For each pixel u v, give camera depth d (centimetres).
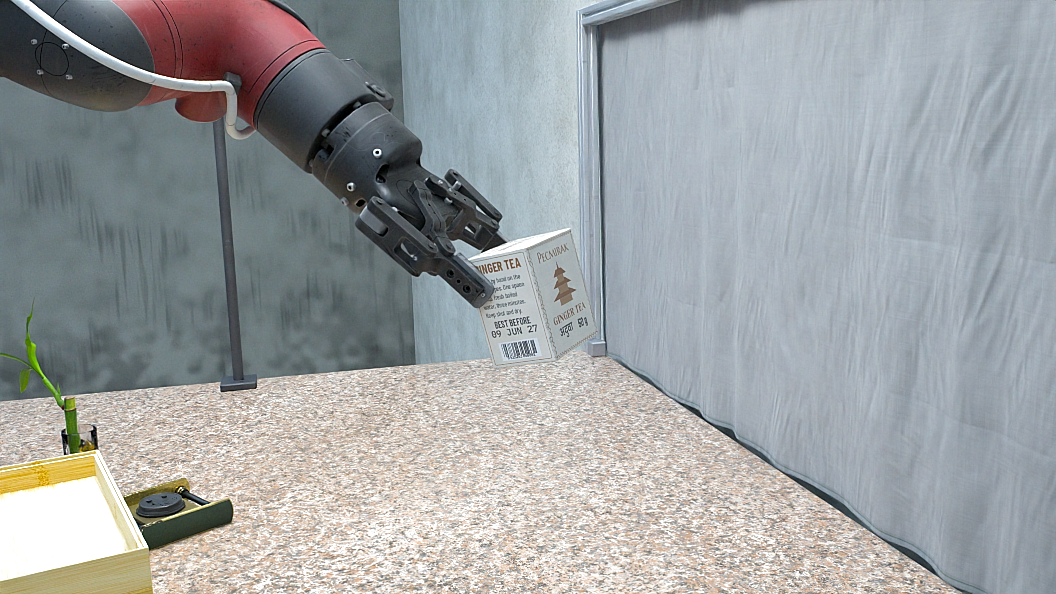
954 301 89.3
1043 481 80.7
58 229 408.7
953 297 89.5
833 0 105.4
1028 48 79.5
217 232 425.4
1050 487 80.0
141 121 410.4
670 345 154.5
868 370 103.6
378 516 111.7
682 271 149.0
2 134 397.5
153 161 414.1
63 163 405.2
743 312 130.4
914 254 94.9
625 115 169.1
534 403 154.4
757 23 121.5
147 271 420.5
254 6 72.6
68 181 406.7
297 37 73.0
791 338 118.5
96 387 422.5
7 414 156.3
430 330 409.2
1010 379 84.0
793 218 116.2
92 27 62.5
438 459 130.1
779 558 98.4
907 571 94.8
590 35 176.8
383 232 68.5
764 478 120.0
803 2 111.0
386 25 430.1
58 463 88.9
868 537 102.6
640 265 166.5
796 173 114.9
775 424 123.7
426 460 129.8
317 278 439.8
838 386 110.7
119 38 63.0
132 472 128.3
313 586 95.2
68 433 111.9
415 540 105.1
